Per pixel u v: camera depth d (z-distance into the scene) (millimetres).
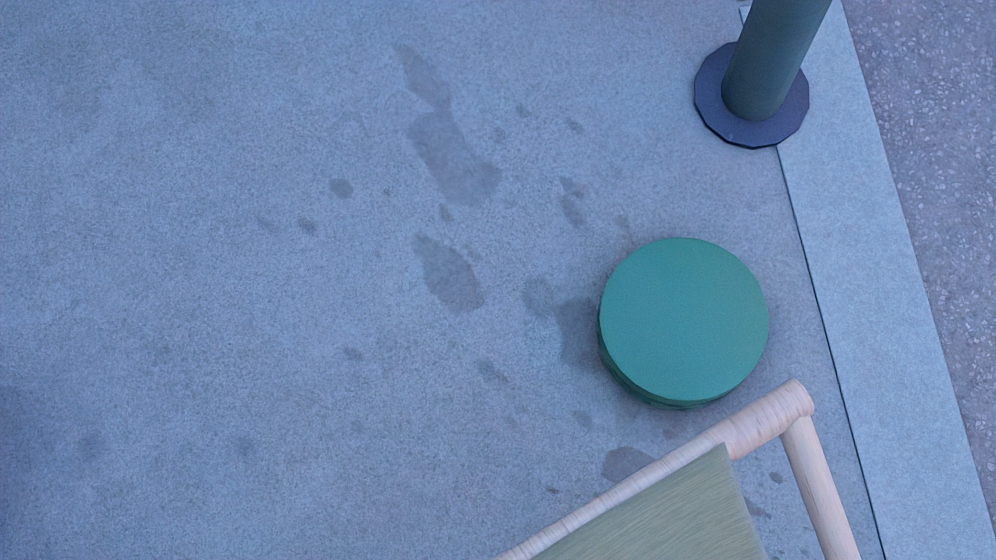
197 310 1301
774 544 1253
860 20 1401
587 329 1305
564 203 1339
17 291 1303
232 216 1328
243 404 1278
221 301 1304
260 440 1269
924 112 1375
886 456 1275
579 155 1353
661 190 1345
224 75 1368
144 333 1294
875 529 1259
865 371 1297
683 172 1351
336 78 1370
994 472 1276
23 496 1250
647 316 1259
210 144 1348
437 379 1288
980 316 1317
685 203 1342
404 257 1320
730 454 900
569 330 1304
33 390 1277
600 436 1277
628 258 1274
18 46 1372
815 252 1328
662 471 893
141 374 1283
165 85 1364
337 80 1370
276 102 1362
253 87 1365
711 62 1375
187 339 1293
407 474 1263
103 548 1238
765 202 1344
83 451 1262
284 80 1368
